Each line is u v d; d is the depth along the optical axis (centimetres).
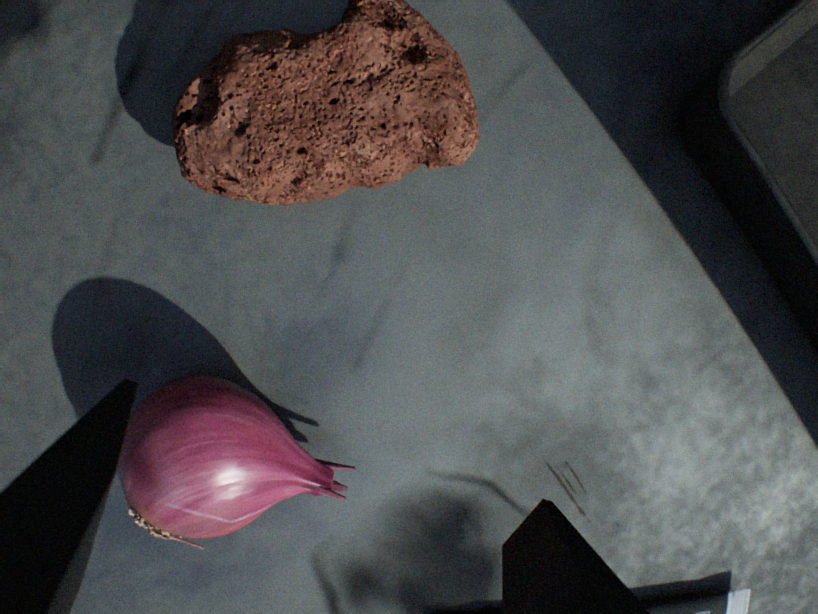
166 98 20.9
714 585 23.6
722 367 22.8
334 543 22.5
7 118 20.6
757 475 23.3
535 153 21.8
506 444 22.6
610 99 21.8
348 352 22.0
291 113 17.8
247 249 21.5
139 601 22.3
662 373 22.7
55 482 5.6
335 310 21.8
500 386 22.4
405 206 21.7
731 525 23.4
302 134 17.8
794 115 21.8
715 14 21.7
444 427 22.4
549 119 21.7
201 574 22.3
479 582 22.9
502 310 22.2
